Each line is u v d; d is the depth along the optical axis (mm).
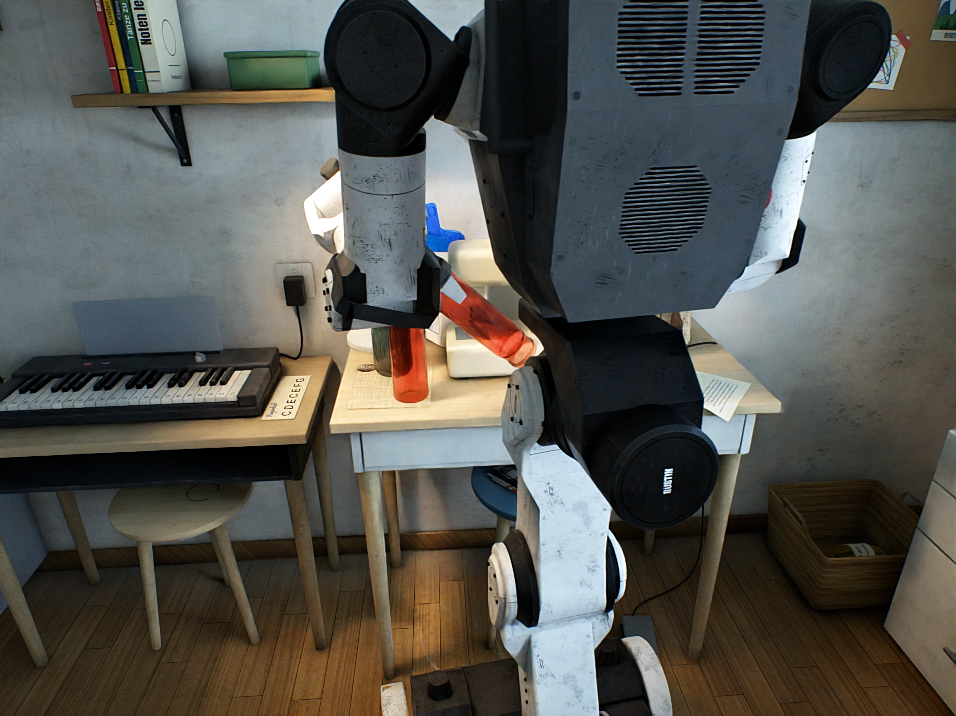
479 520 1946
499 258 729
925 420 1888
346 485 1866
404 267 696
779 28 501
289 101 1251
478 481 1497
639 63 488
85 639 1679
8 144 1438
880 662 1569
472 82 603
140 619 1736
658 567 1877
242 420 1374
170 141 1455
